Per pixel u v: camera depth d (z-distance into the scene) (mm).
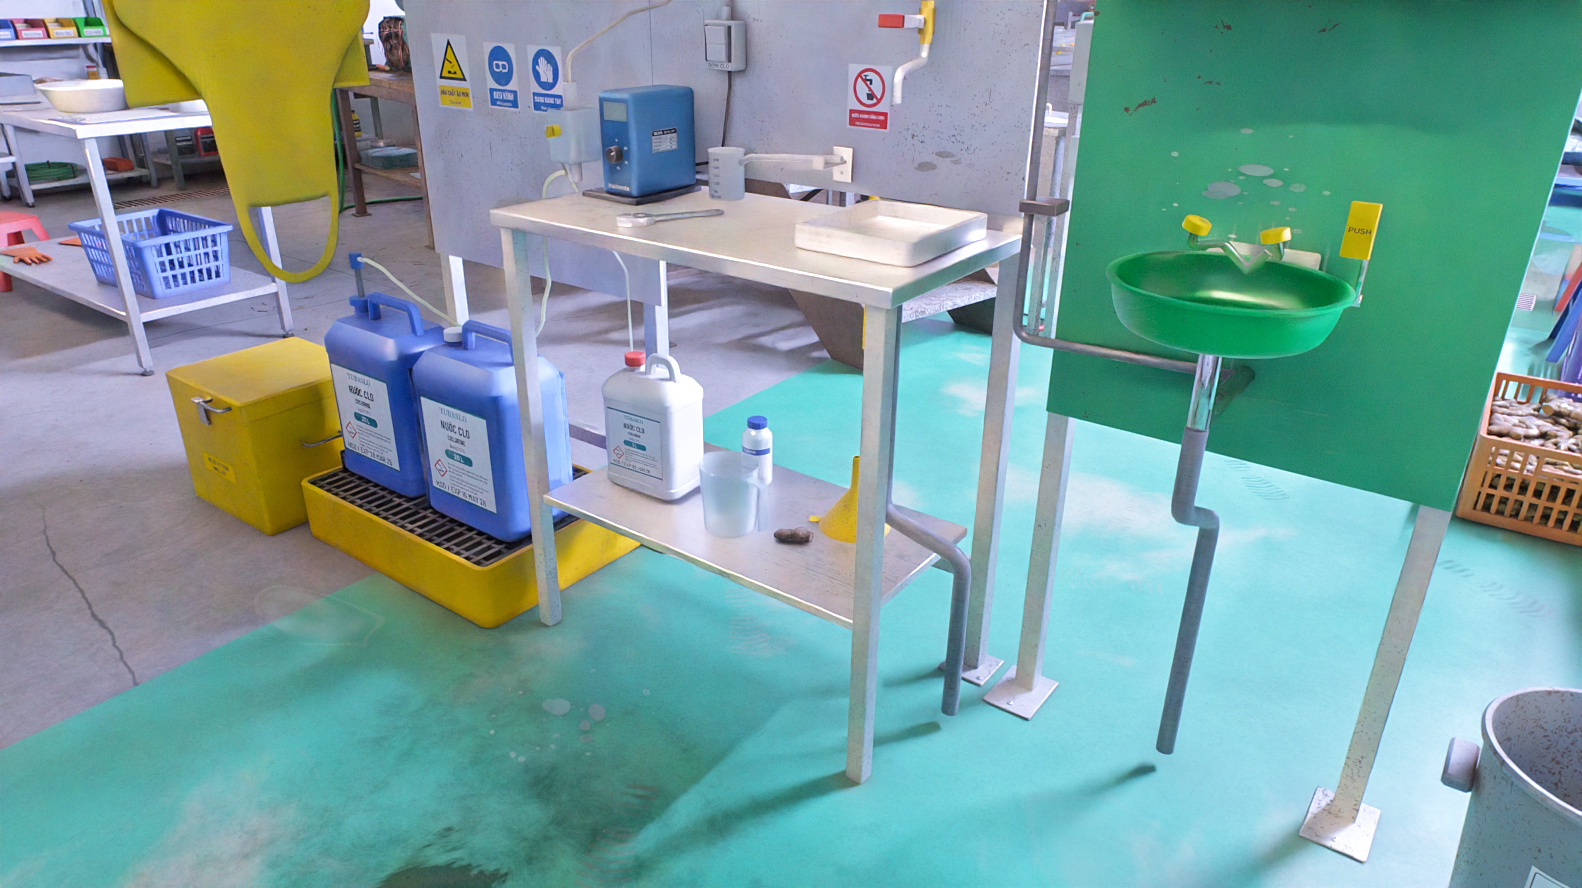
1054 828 1734
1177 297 1480
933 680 2097
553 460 2314
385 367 2342
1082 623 2286
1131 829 1734
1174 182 1568
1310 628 2275
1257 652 2192
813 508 2086
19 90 4012
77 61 6541
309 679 2085
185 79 2238
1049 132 3731
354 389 2457
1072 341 1751
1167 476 2963
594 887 1615
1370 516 2751
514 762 1870
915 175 1826
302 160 2420
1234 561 2534
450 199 2638
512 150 2437
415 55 2535
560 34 2224
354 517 2437
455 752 1893
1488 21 1283
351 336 2410
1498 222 1344
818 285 1512
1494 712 1405
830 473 2965
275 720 1970
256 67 2287
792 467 2999
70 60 6510
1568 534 2604
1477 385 1417
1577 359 3418
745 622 2280
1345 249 1313
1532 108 1285
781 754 1894
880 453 1565
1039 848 1694
